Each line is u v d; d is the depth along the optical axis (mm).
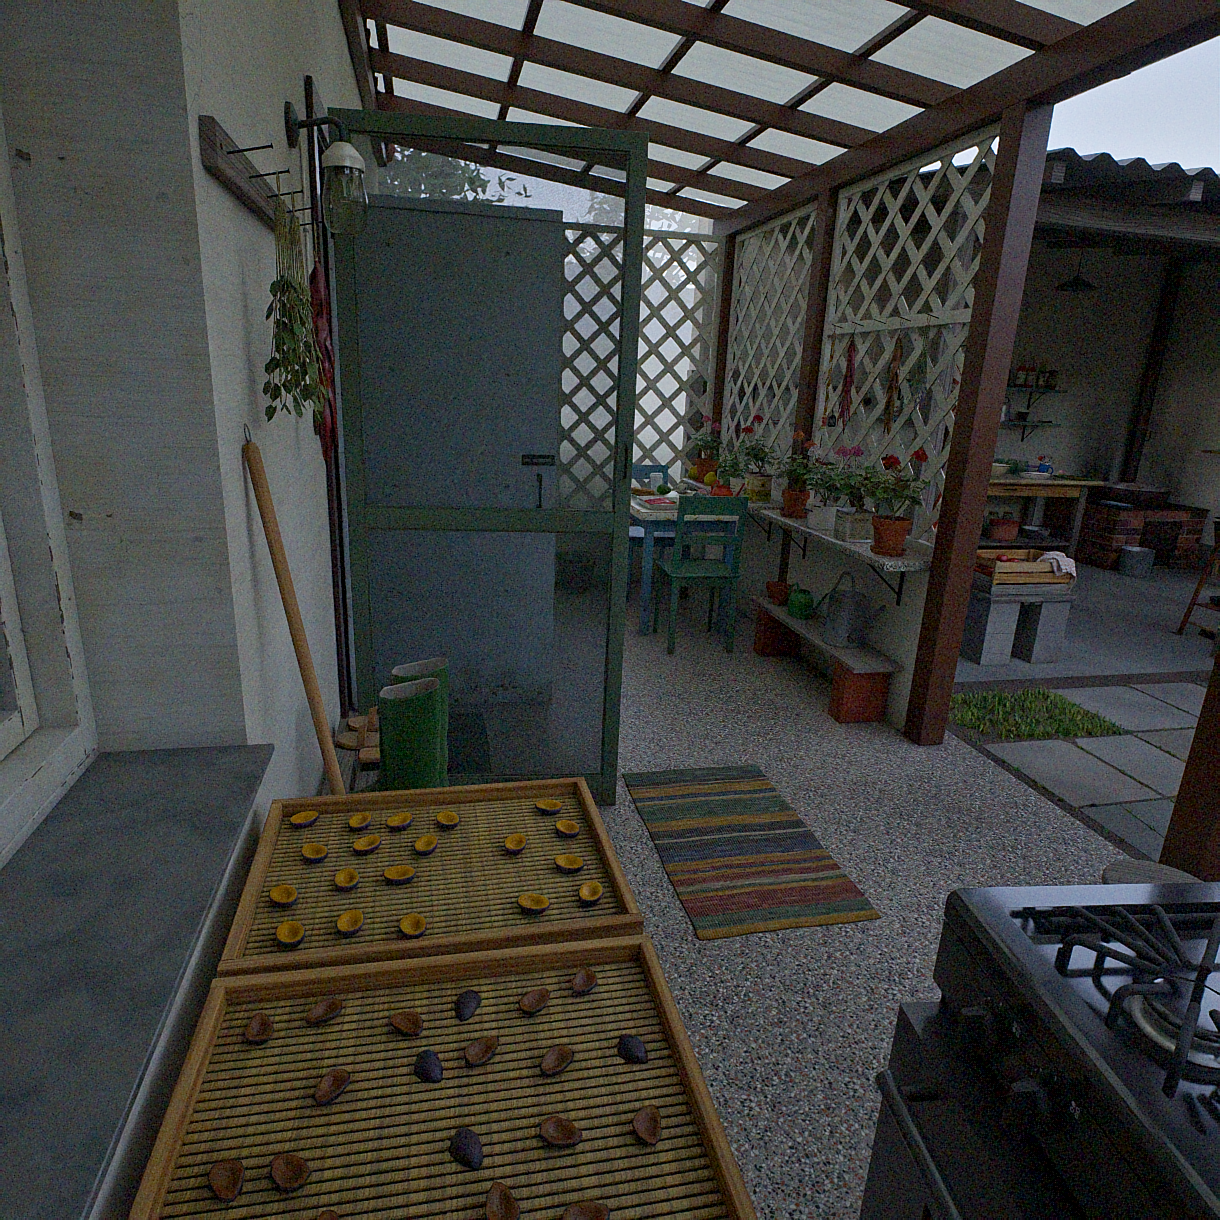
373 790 1809
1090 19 2640
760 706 3721
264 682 1383
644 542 4544
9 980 750
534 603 2534
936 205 5139
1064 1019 687
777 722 3551
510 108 4427
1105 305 7324
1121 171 3431
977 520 3110
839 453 3507
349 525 2384
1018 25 2546
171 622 1168
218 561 1158
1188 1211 538
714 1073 1720
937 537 3211
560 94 4116
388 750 1644
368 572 2438
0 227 945
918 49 3011
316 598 2037
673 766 3100
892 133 3441
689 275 5400
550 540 2481
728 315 5484
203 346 1073
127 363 1059
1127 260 7240
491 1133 776
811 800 2888
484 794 1362
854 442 3940
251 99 1370
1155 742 3503
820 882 2401
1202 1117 624
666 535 5349
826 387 4048
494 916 1080
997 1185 701
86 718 1154
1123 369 7562
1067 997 712
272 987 910
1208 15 2035
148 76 973
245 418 1283
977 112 2908
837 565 4009
